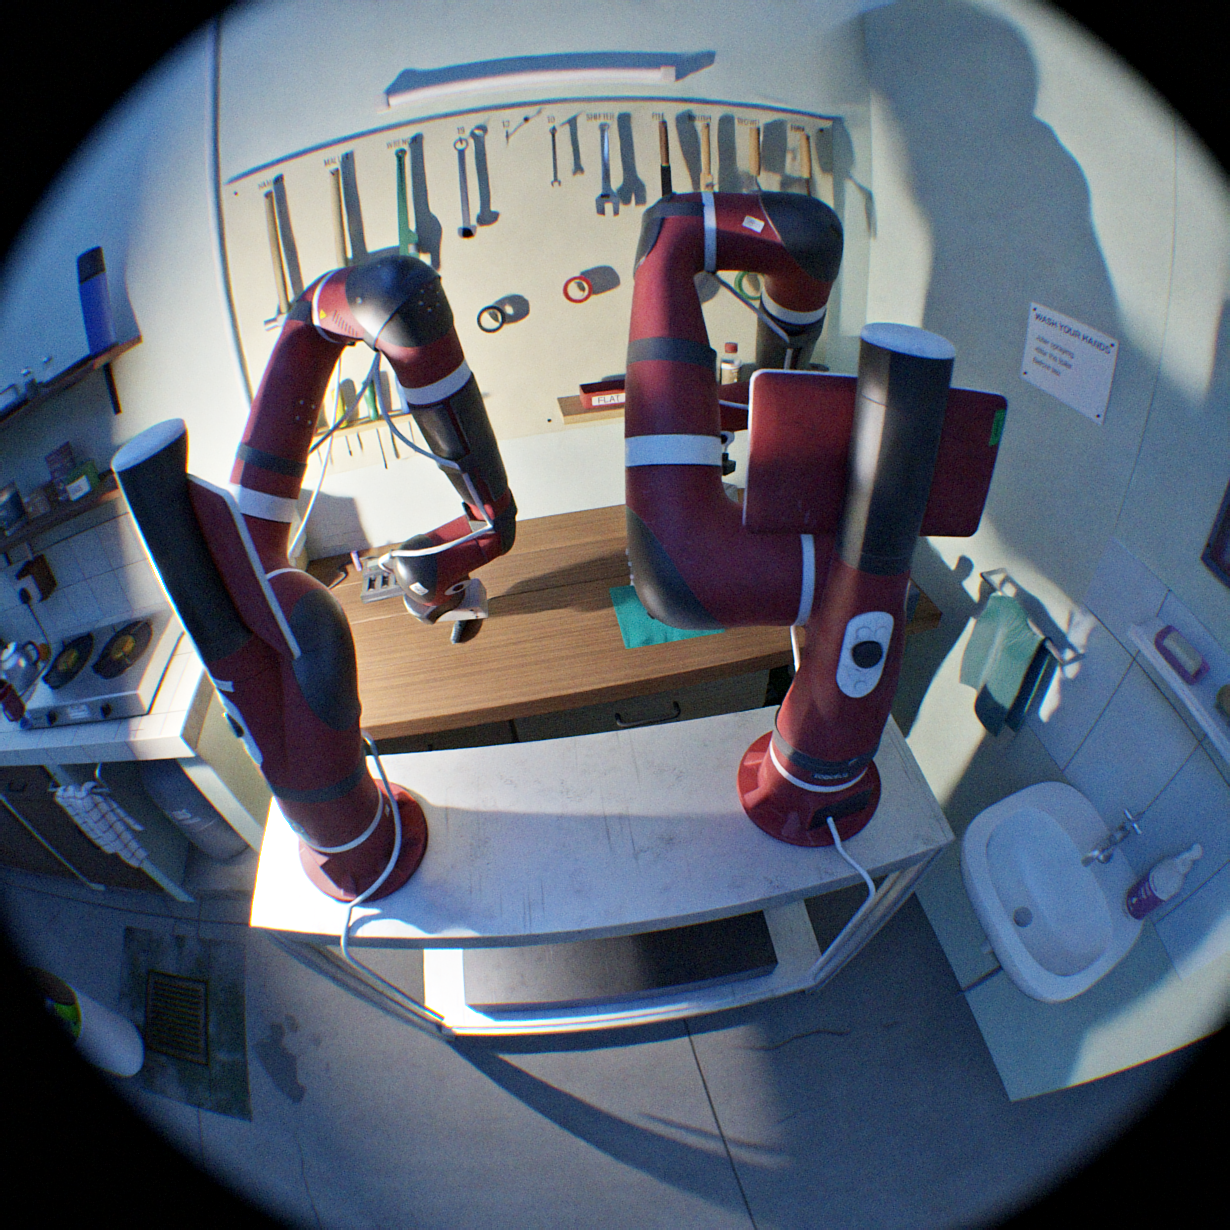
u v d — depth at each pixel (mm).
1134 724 687
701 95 883
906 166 918
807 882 667
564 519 1421
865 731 631
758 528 554
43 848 1019
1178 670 531
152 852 1207
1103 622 755
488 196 937
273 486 614
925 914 1386
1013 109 558
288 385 600
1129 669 699
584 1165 870
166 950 1155
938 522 538
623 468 1418
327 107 706
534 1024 1097
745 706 1160
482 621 1132
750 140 931
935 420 421
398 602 1187
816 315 687
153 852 1213
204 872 1366
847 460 502
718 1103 1016
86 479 850
